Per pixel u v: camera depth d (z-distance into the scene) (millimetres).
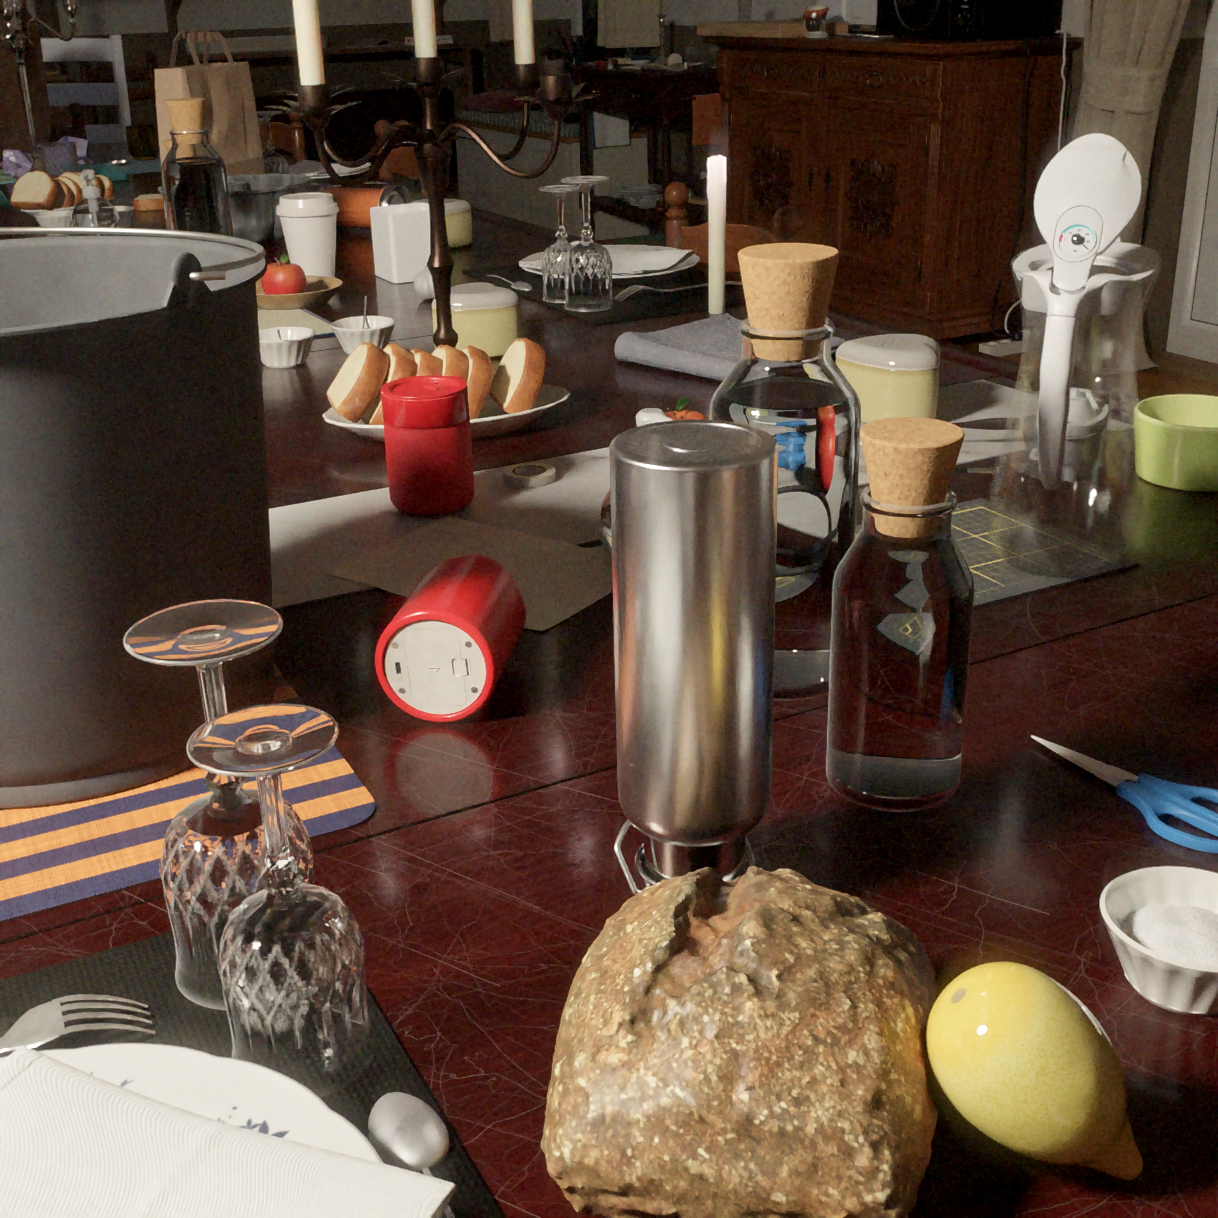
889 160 4842
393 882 744
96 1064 587
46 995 663
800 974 534
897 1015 540
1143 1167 556
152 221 2865
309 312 2023
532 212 7441
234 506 834
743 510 621
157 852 772
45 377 722
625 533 636
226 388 807
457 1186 553
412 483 1227
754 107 5442
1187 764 834
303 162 3462
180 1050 591
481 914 717
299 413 1560
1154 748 852
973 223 4755
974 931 695
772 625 661
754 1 6161
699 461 616
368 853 770
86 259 957
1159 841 762
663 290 2068
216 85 2851
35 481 739
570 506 1260
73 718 800
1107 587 1073
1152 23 4192
